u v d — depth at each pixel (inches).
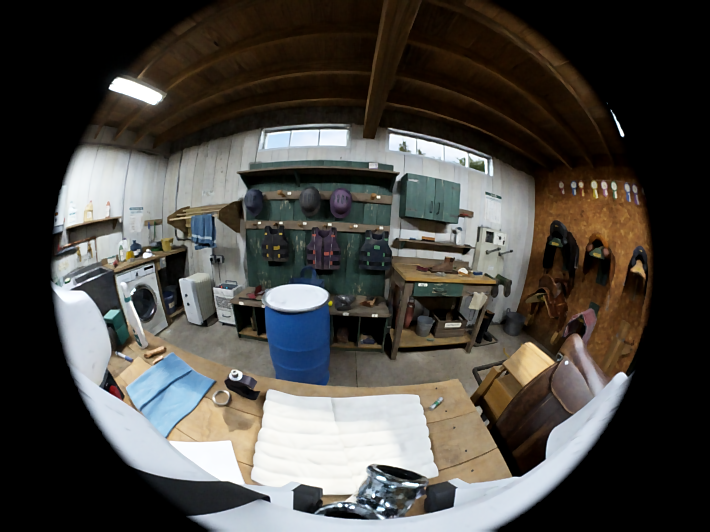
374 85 31.30
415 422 13.02
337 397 16.83
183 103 30.24
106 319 9.09
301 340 41.74
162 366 12.84
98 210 20.60
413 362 63.77
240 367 51.92
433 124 63.46
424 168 68.76
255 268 77.06
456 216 64.58
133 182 40.61
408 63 31.02
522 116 33.18
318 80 43.03
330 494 5.78
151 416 5.84
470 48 16.19
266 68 30.85
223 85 30.94
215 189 68.69
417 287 58.14
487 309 77.78
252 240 74.18
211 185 68.09
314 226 72.67
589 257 30.84
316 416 13.33
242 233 74.03
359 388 18.33
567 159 34.91
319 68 32.26
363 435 11.93
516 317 79.92
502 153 65.04
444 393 16.79
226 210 60.95
